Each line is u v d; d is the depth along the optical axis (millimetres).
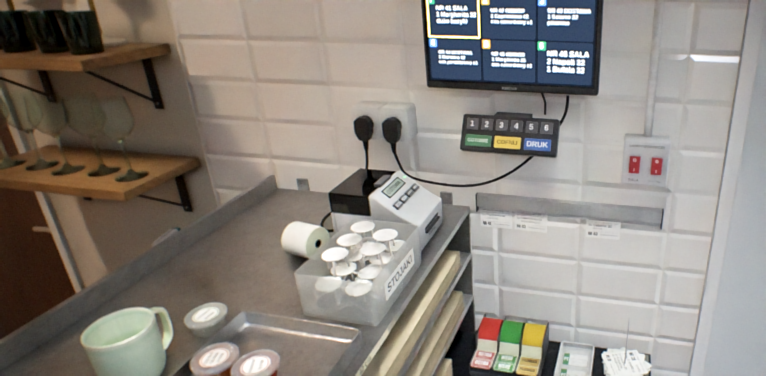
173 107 1336
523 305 1348
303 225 1028
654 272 1232
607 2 1020
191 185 1426
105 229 1569
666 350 1311
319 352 788
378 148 1256
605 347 1346
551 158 1173
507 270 1316
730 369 1423
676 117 1080
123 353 677
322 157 1300
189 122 1344
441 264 1170
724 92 1040
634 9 1015
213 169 1388
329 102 1235
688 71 1039
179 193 1437
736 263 1296
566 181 1188
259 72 1243
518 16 1016
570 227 1231
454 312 1222
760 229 1249
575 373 1255
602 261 1249
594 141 1137
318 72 1210
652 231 1191
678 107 1071
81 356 780
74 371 752
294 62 1213
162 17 1239
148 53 1208
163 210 1486
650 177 1095
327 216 1196
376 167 1278
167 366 763
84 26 1297
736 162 1076
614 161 1145
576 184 1185
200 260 1031
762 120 1150
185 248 1067
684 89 1054
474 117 1123
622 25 1031
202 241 1100
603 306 1298
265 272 993
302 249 1003
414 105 1188
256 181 1373
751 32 974
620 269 1247
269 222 1178
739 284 1317
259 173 1360
